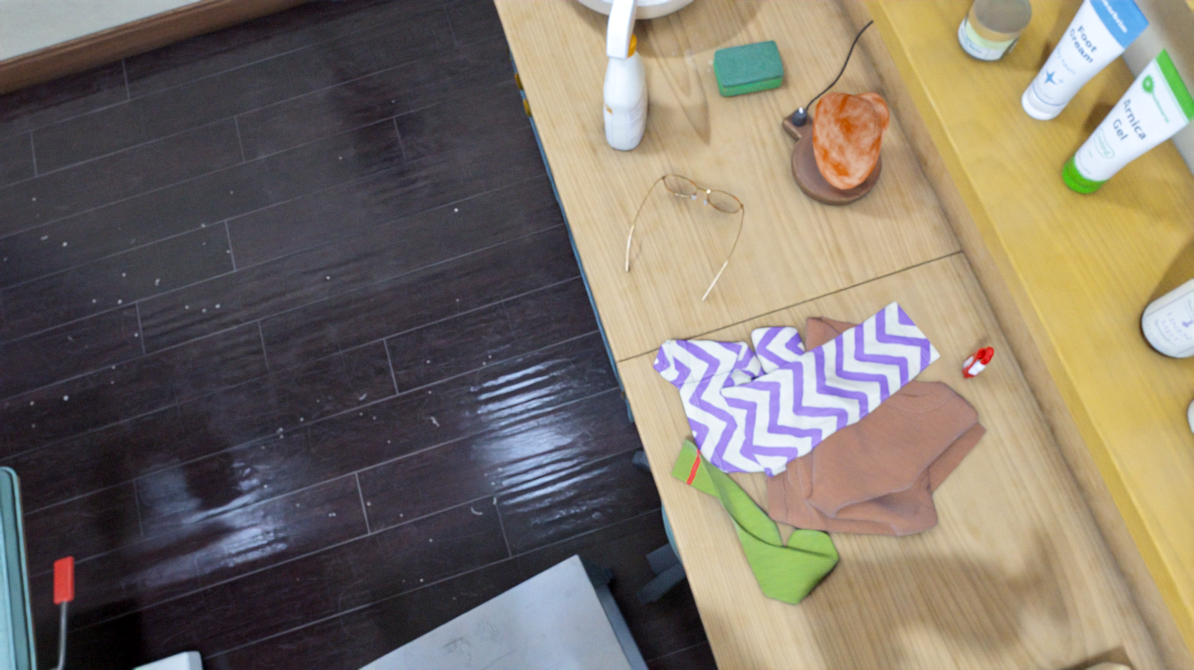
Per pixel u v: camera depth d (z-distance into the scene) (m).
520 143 2.282
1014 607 1.052
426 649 1.221
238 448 2.077
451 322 2.142
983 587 1.061
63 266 2.252
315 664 1.917
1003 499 1.091
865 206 1.222
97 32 2.337
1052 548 1.070
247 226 2.256
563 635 1.216
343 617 1.944
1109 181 0.764
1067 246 0.748
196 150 2.334
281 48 2.418
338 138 2.320
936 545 1.079
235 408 2.108
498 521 1.988
